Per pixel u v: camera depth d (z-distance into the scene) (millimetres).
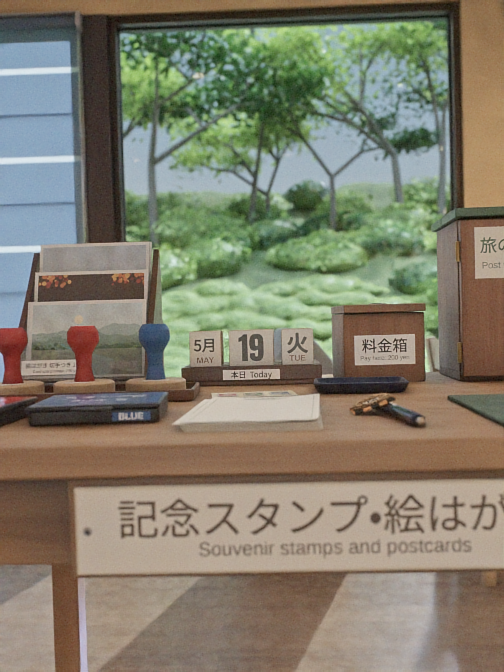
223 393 723
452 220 794
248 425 472
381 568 429
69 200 2820
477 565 427
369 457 424
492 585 2131
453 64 2776
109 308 834
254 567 431
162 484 435
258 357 825
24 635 1881
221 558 431
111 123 2822
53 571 894
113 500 433
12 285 2835
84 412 521
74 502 437
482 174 2762
